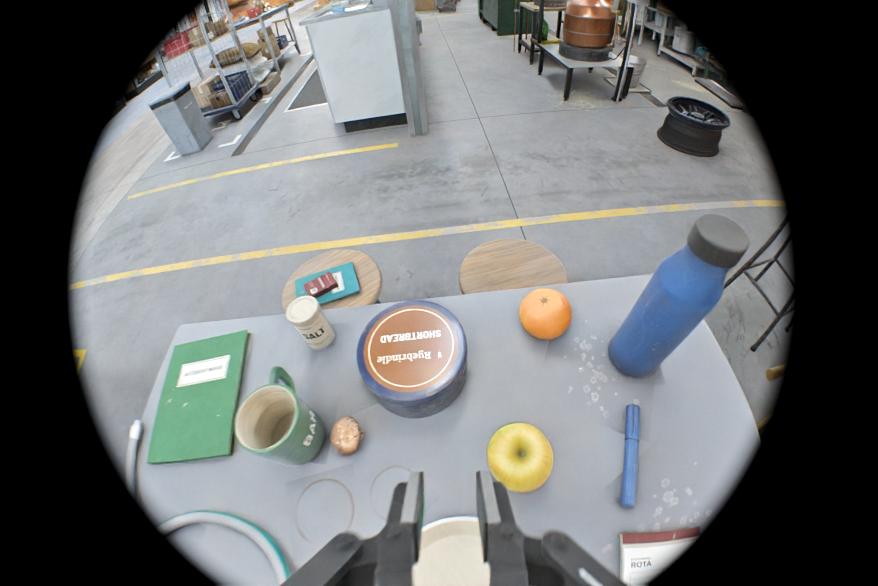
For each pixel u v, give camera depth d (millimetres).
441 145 2409
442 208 1911
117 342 1510
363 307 558
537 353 470
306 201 2115
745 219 1615
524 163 2138
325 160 2457
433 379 386
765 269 1235
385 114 2648
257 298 1602
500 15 4380
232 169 2585
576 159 2118
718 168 1948
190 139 2843
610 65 2535
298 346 520
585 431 393
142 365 1402
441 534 332
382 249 1736
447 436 409
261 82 3895
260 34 4185
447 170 2173
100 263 2004
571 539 105
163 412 449
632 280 535
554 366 454
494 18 4590
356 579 104
